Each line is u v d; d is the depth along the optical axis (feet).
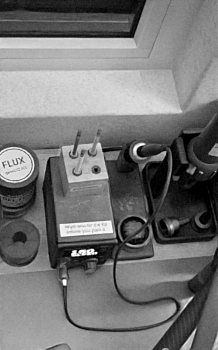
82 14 2.643
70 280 2.482
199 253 2.660
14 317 2.368
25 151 2.316
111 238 2.253
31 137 2.663
